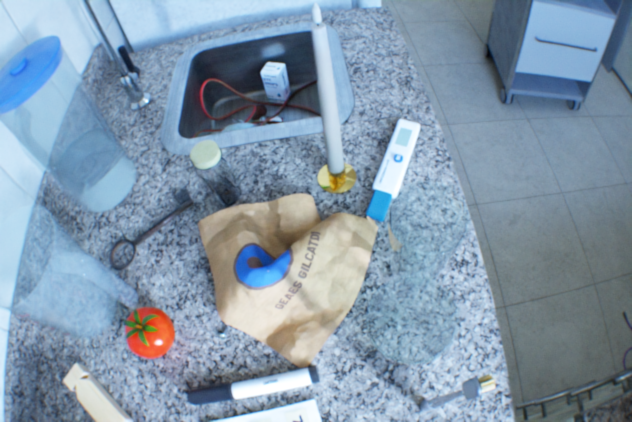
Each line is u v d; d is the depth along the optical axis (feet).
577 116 5.144
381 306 1.355
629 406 0.989
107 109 2.088
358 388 1.226
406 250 1.445
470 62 5.911
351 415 1.184
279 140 1.774
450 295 1.339
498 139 5.079
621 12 3.626
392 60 1.965
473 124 5.253
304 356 1.282
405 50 1.999
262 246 1.427
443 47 6.155
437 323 1.297
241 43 2.216
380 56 1.991
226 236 1.429
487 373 1.183
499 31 5.033
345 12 2.246
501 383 1.156
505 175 4.787
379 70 1.934
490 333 1.249
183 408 1.248
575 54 4.213
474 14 6.632
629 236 4.083
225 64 2.338
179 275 1.507
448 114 5.388
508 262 4.222
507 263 4.218
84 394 1.233
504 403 1.120
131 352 1.368
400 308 1.342
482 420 1.106
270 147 1.760
